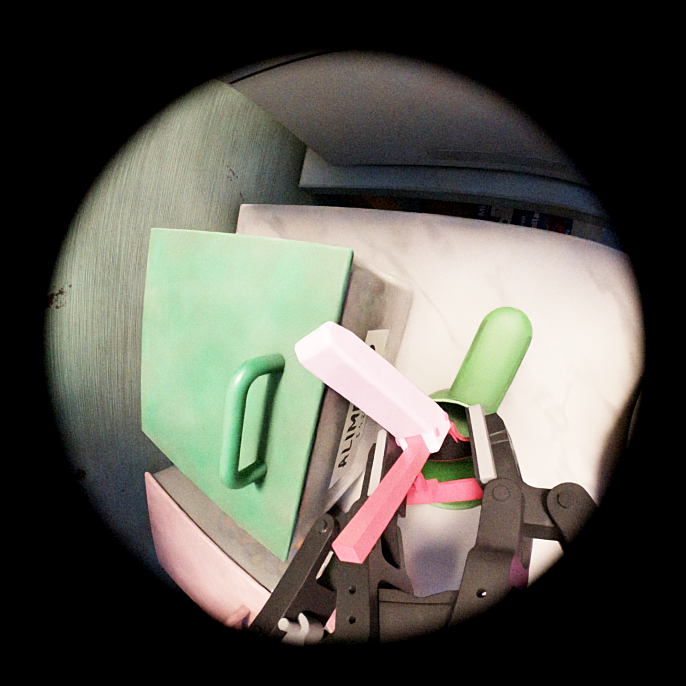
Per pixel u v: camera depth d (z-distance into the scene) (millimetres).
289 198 402
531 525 68
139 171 221
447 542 232
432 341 225
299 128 265
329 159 330
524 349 148
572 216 249
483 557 61
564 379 179
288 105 224
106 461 271
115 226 221
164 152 233
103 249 219
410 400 115
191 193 275
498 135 197
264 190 358
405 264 230
